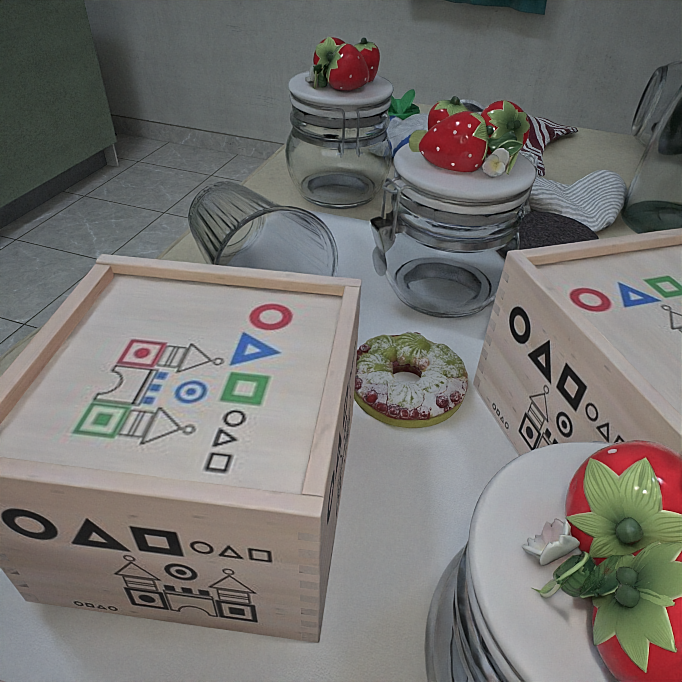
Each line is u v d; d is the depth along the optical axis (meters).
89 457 0.208
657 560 0.133
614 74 1.751
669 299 0.297
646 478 0.148
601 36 1.701
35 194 1.929
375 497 0.311
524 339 0.309
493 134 0.374
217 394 0.235
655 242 0.331
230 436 0.218
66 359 0.247
